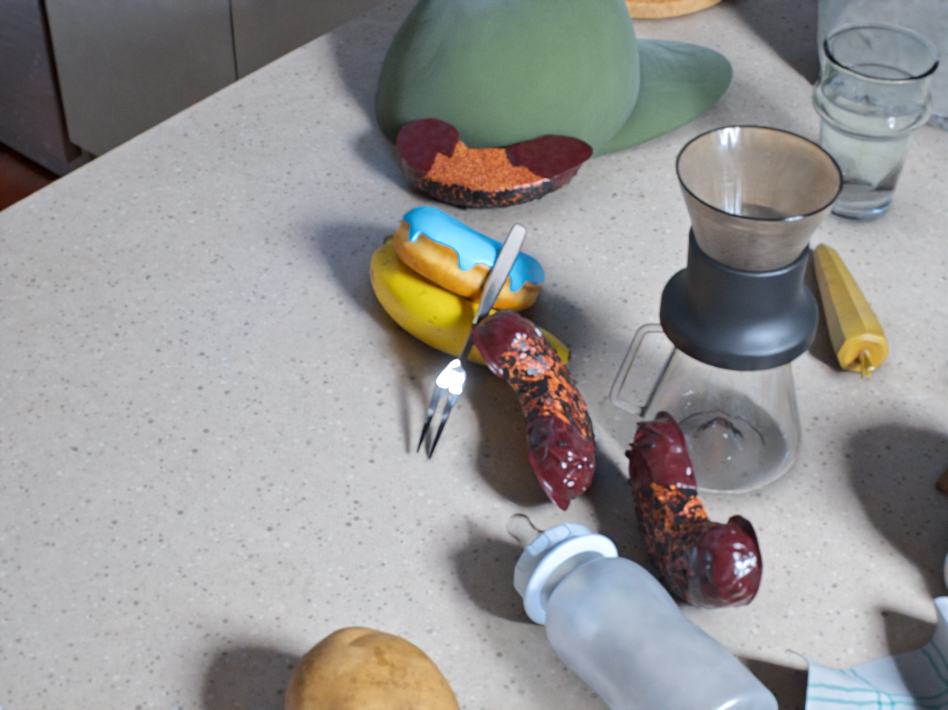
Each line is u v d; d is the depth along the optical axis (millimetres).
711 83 1175
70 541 861
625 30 1122
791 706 786
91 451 912
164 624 819
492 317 912
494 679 796
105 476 897
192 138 1150
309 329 994
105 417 933
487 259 941
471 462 909
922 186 1118
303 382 958
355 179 1114
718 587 783
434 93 1104
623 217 1085
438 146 1089
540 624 823
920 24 1133
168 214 1081
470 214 1085
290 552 857
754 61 1239
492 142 1099
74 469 901
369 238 1064
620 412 942
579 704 786
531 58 1081
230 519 874
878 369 973
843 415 942
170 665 800
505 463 909
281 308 1009
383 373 964
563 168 1076
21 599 830
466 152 1087
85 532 866
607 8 1106
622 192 1106
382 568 850
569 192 1105
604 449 919
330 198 1097
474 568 851
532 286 969
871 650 812
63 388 951
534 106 1088
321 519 875
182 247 1054
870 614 830
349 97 1192
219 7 2052
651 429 854
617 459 913
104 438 920
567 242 1063
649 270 1042
